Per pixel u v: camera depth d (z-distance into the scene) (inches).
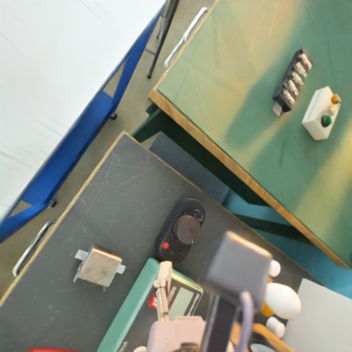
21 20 11.07
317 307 19.53
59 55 11.87
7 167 10.78
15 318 10.91
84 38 12.47
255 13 16.26
